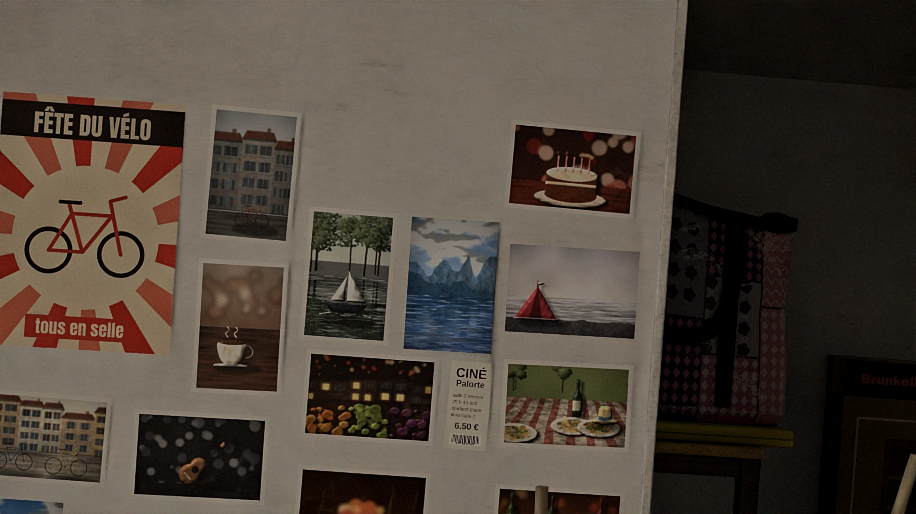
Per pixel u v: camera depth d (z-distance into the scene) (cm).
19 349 177.5
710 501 412.0
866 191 415.1
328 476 180.8
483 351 182.3
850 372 396.9
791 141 413.1
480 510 182.6
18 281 177.3
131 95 178.4
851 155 414.7
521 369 182.7
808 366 414.1
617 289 183.7
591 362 183.6
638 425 184.2
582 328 183.3
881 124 415.3
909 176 416.2
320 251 180.4
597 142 183.3
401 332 181.5
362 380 181.0
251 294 179.8
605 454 183.9
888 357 416.1
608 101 183.5
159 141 178.6
